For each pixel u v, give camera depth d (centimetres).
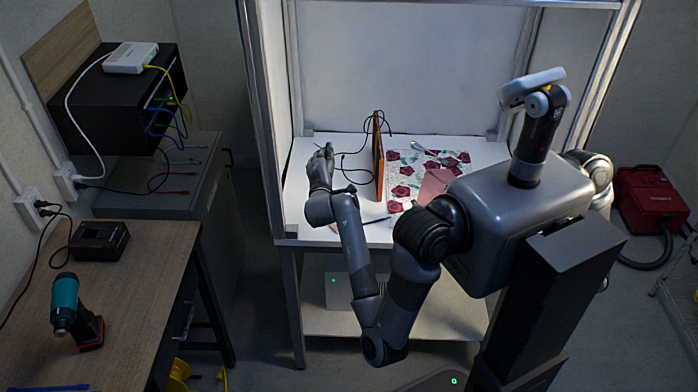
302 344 200.9
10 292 136.3
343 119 195.5
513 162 94.3
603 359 221.4
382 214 164.1
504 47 172.3
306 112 194.0
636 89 275.9
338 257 199.3
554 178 98.1
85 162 173.9
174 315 144.3
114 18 191.7
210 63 270.3
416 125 196.2
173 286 139.8
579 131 124.6
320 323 207.5
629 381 213.5
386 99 188.9
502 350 108.1
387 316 101.0
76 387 116.6
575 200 95.9
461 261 101.8
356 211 116.5
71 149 160.4
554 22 150.2
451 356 222.1
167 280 141.3
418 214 94.5
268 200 143.6
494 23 167.0
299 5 164.5
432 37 171.0
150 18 225.1
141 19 215.7
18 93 136.7
